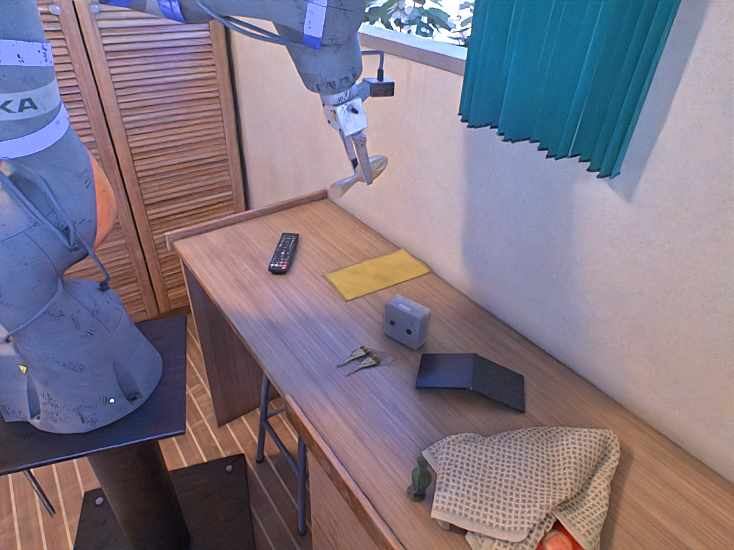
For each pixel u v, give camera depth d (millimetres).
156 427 861
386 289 1097
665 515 684
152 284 1948
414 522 661
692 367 726
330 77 700
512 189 893
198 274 1118
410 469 726
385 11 1212
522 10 713
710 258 658
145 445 1026
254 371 1625
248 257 1184
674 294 713
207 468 1513
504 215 929
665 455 765
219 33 1639
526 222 891
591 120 701
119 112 1570
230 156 1877
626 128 663
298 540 1356
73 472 1501
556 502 647
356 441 763
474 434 761
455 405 829
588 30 656
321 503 838
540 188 843
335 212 1396
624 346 807
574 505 672
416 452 750
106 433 848
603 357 848
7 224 652
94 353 816
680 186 660
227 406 1627
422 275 1146
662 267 714
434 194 1075
